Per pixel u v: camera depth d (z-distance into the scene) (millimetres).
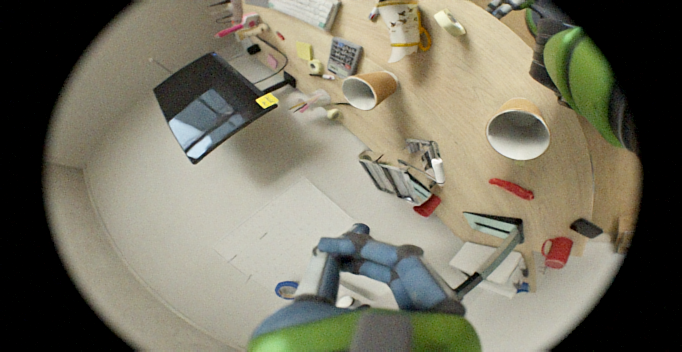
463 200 511
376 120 532
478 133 294
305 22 299
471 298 778
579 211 138
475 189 427
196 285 459
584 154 100
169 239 476
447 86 262
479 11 81
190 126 371
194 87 380
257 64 706
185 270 464
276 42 457
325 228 632
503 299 600
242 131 642
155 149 518
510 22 195
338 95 551
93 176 330
